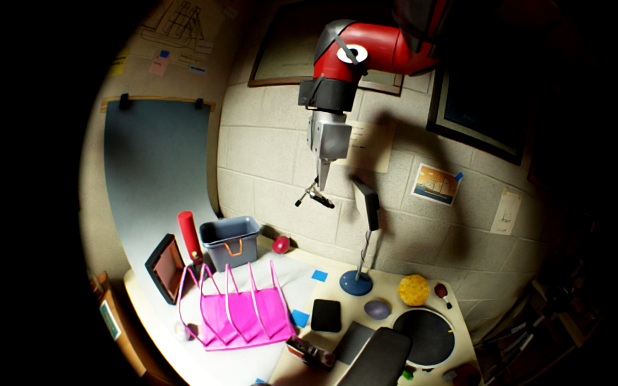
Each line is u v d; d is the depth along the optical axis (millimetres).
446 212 544
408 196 544
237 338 204
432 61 147
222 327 207
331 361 211
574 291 264
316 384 181
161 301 140
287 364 208
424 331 329
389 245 601
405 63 184
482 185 502
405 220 568
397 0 63
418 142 493
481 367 564
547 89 314
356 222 589
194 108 352
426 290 450
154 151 225
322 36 175
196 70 278
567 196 437
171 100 228
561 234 495
